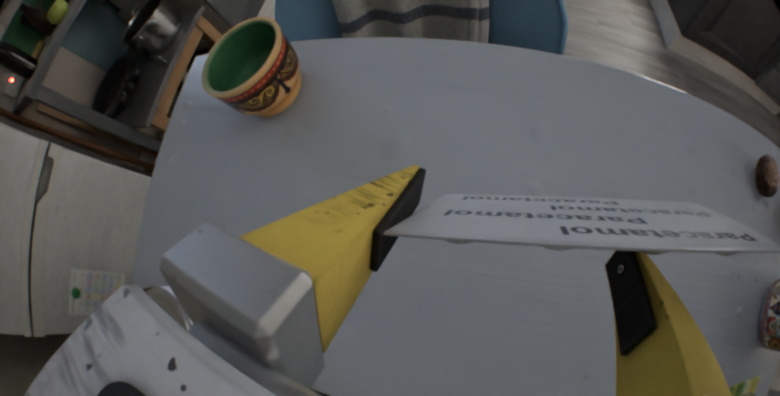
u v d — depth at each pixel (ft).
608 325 0.620
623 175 0.674
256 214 0.879
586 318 0.639
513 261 0.706
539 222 0.192
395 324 0.739
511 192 0.736
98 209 2.040
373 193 0.214
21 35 1.091
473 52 0.825
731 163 0.572
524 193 0.728
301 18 1.140
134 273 0.975
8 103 1.348
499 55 0.807
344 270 0.167
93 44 2.582
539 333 0.660
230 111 0.983
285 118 0.919
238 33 0.781
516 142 0.754
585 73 0.742
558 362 0.634
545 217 0.205
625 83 0.708
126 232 2.406
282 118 0.921
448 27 1.065
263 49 0.884
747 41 1.464
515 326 0.677
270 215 0.867
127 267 2.437
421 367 0.705
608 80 0.722
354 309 0.767
